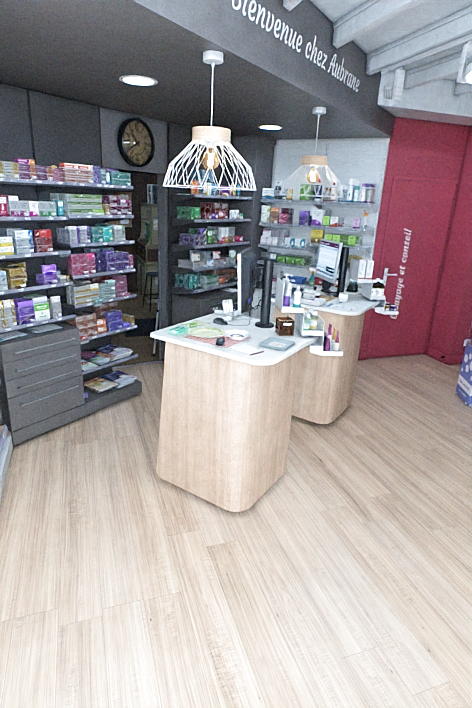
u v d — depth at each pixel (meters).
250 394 2.359
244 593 2.103
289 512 2.665
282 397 2.682
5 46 2.200
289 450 3.329
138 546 2.356
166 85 2.832
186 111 3.665
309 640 1.892
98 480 2.881
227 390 2.372
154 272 7.119
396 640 1.909
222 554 2.328
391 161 4.623
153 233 7.244
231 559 2.298
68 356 3.346
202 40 1.991
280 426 2.754
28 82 2.918
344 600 2.090
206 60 2.160
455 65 3.438
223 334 2.531
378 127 4.122
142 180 7.940
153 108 3.601
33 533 2.412
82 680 1.697
